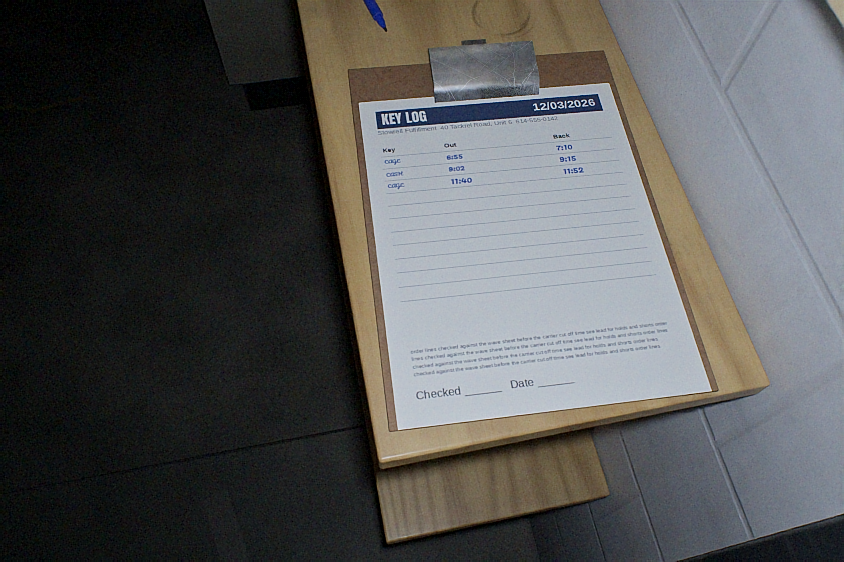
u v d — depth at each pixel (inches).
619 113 23.14
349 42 24.30
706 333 19.74
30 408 55.00
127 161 66.03
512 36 24.72
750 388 19.09
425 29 24.72
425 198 21.30
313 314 59.57
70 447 53.74
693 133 21.13
